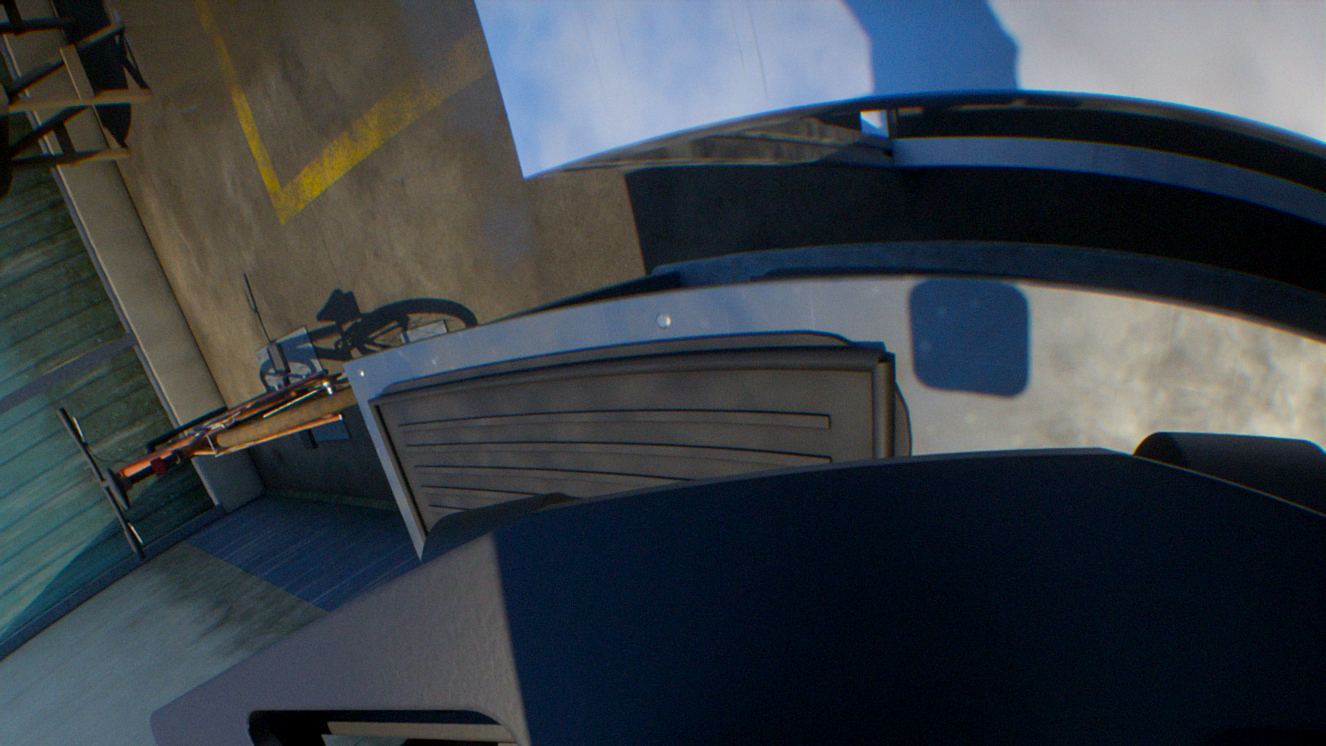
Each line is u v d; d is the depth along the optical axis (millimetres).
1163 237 357
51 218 2091
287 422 1223
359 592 1797
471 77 861
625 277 1006
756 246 789
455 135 997
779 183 686
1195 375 120
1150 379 135
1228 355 106
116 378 2686
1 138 1348
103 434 2780
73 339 2464
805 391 252
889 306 198
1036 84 106
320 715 76
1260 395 103
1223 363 109
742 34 166
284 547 2430
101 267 2398
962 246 432
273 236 1711
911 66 134
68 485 2771
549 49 225
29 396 2451
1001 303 163
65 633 2711
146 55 1372
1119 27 65
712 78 191
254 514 3137
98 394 2672
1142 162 275
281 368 1559
